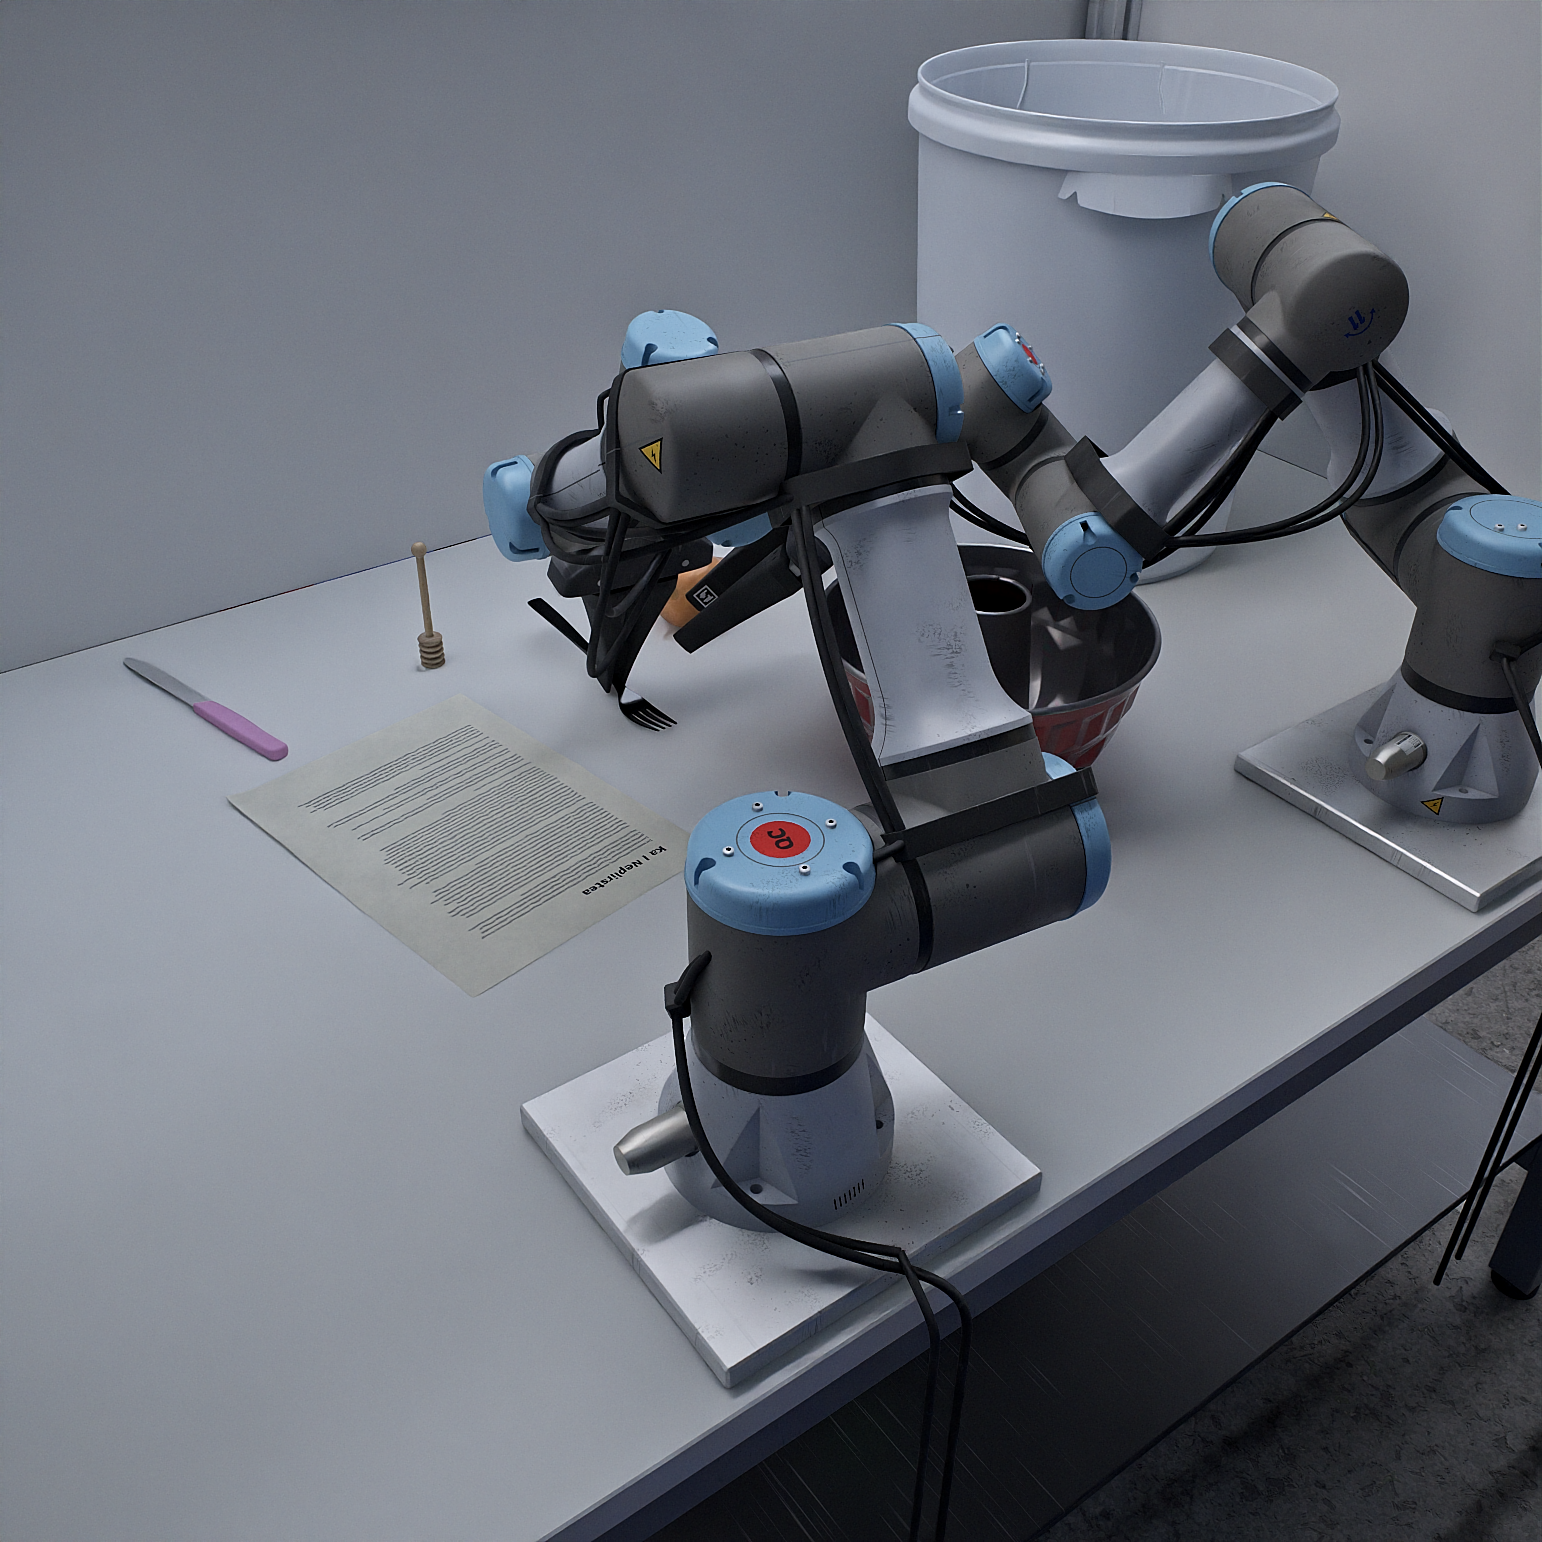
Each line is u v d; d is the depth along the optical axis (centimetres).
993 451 107.7
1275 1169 154.6
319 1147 85.3
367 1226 80.9
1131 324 124.8
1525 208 135.0
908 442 76.6
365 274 128.6
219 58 114.3
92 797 112.1
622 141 136.9
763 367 74.5
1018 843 76.0
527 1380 73.6
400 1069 90.2
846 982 73.2
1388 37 139.9
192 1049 91.4
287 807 111.3
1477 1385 161.2
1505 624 101.7
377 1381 73.5
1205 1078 90.4
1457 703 105.9
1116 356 126.5
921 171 132.1
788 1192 78.0
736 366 74.2
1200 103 143.0
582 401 147.1
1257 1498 150.8
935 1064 91.0
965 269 128.8
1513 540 99.5
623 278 143.5
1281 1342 138.7
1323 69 146.1
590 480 83.6
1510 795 107.8
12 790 112.7
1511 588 100.3
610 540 77.5
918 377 77.1
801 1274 76.9
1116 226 120.1
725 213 146.8
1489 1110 161.4
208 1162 84.4
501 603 136.8
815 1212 78.5
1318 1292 142.6
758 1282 76.5
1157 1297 142.0
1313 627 134.9
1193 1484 151.9
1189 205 117.3
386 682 125.6
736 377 73.7
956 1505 125.4
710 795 113.2
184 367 123.4
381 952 98.6
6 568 122.5
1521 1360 163.7
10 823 109.4
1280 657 130.5
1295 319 93.0
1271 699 125.0
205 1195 82.5
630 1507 70.5
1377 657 130.7
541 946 99.2
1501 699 105.0
